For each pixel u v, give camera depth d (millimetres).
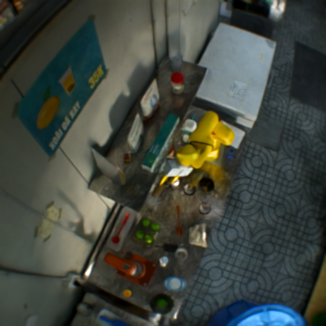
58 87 814
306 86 3244
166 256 1711
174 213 1820
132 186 1311
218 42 2410
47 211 1015
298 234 2538
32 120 753
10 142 690
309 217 2599
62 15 645
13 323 940
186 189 1839
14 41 548
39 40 612
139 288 1633
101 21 871
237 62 2306
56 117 868
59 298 1398
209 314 2284
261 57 2332
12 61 565
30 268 998
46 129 839
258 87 2195
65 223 1207
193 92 1507
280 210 2650
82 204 1322
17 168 760
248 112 2101
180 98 1493
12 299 898
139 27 1163
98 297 1584
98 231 1688
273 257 2468
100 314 1499
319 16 3935
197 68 1575
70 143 1020
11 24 557
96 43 907
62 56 764
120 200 1286
